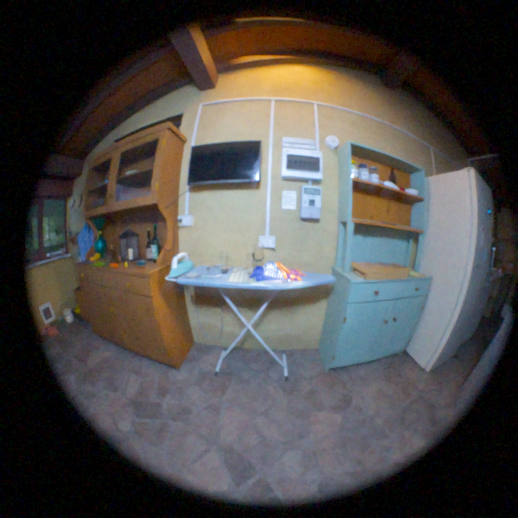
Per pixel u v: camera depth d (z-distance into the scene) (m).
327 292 1.322
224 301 1.327
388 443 0.352
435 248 0.957
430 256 1.019
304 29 0.396
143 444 0.278
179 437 0.446
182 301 1.254
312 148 1.049
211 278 0.935
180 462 0.273
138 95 0.720
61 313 0.868
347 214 1.019
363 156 1.047
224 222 1.193
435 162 1.049
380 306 0.976
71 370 0.393
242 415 0.724
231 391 0.921
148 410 0.547
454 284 0.725
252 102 0.976
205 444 0.454
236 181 1.025
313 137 1.060
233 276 0.995
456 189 0.644
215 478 0.235
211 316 1.357
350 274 1.040
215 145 0.961
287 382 1.041
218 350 1.360
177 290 1.179
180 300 1.220
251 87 0.932
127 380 0.705
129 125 0.924
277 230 1.213
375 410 0.651
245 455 0.429
